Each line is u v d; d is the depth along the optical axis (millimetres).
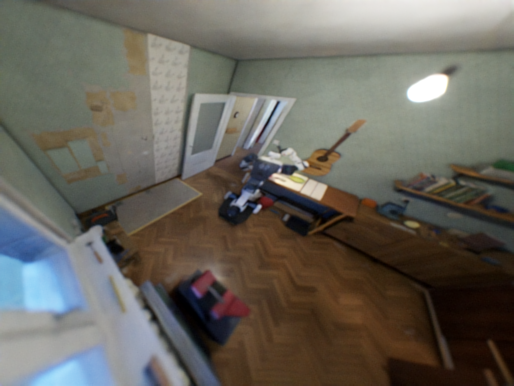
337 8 719
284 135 2239
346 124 1735
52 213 959
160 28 1181
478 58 1105
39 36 967
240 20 929
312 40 1172
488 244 1320
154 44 1407
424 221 1657
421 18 745
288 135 2202
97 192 2073
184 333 822
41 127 1256
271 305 1404
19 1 850
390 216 1607
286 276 1634
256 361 1108
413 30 875
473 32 842
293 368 1092
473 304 1241
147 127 1936
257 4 740
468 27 793
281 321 1311
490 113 1163
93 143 1618
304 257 1839
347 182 1972
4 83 994
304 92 1862
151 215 2242
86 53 1153
